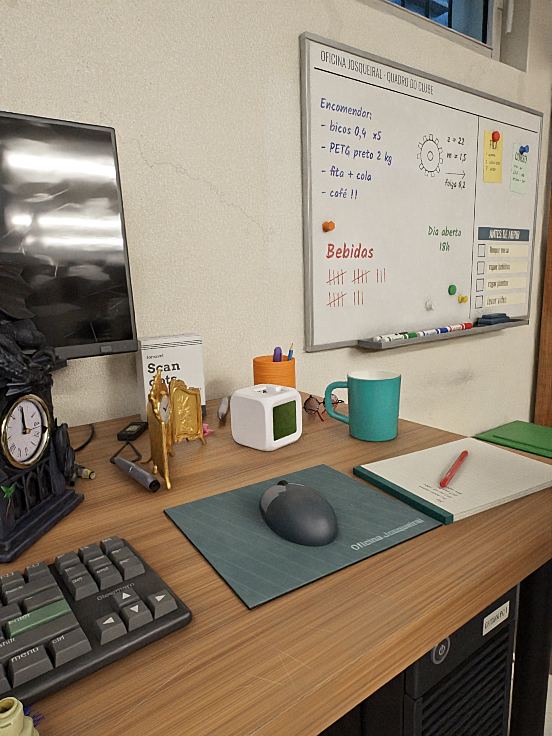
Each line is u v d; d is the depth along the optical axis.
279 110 1.040
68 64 0.792
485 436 1.620
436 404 1.520
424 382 1.469
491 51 1.575
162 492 0.570
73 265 0.660
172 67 0.893
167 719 0.275
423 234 1.347
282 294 1.110
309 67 1.045
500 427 1.706
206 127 0.947
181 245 0.949
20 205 0.618
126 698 0.290
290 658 0.316
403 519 0.483
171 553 0.442
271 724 0.273
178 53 0.896
